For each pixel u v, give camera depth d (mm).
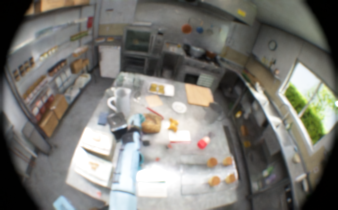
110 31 2299
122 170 312
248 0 1027
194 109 1038
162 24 2268
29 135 514
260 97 1689
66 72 1322
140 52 2094
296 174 519
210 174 611
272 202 574
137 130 523
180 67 2329
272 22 1252
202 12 2005
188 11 2020
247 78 2113
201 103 1087
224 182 568
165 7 1974
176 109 980
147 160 619
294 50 1000
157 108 951
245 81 2013
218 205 439
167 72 2633
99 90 2217
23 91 527
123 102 712
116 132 582
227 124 2298
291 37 986
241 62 2745
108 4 1773
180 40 2527
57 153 983
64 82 1320
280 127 1283
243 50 2502
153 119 756
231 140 1979
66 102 1431
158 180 538
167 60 2893
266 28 1694
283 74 1405
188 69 2297
